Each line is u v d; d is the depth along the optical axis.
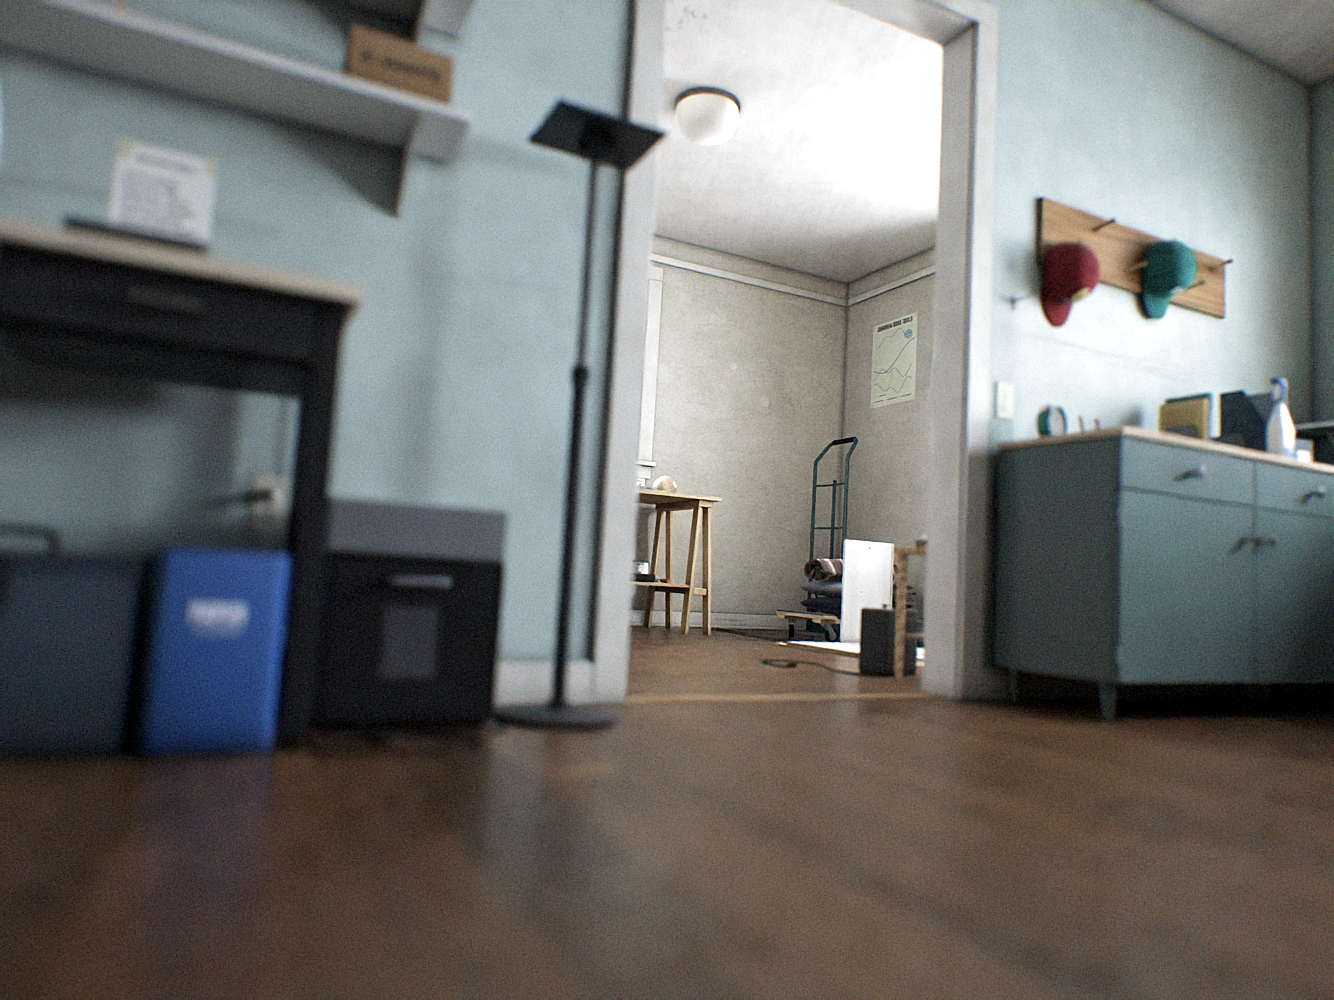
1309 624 2.599
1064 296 2.746
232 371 1.443
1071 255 2.705
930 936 0.771
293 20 1.824
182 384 1.582
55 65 1.631
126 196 1.670
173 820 0.973
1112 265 2.924
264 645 1.331
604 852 0.950
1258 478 2.525
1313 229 3.503
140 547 1.649
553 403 2.033
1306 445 2.871
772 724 1.883
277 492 1.716
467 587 1.650
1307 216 3.505
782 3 3.245
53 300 1.249
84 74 1.651
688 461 5.540
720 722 1.869
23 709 1.206
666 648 3.741
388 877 0.837
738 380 5.741
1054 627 2.392
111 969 0.623
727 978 0.666
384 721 1.569
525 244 2.024
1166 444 2.347
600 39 2.140
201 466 1.702
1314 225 3.501
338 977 0.631
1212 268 3.157
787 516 5.853
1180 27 3.197
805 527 5.914
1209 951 0.774
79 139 1.642
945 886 0.905
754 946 0.727
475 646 1.651
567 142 1.928
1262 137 3.394
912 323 5.556
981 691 2.559
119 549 1.634
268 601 1.336
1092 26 2.975
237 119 1.766
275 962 0.649
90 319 1.267
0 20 1.515
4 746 1.194
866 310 5.981
